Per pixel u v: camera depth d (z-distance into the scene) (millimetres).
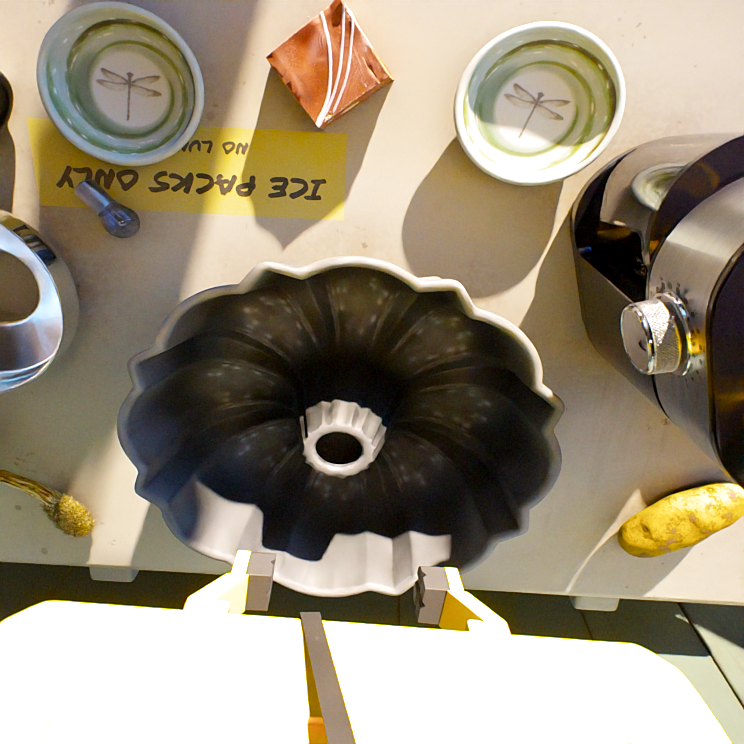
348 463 372
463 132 356
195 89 352
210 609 195
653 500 485
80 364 453
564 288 416
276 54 344
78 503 503
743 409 243
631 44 354
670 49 355
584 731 158
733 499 449
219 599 204
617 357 362
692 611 650
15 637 164
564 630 615
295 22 356
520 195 391
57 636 167
